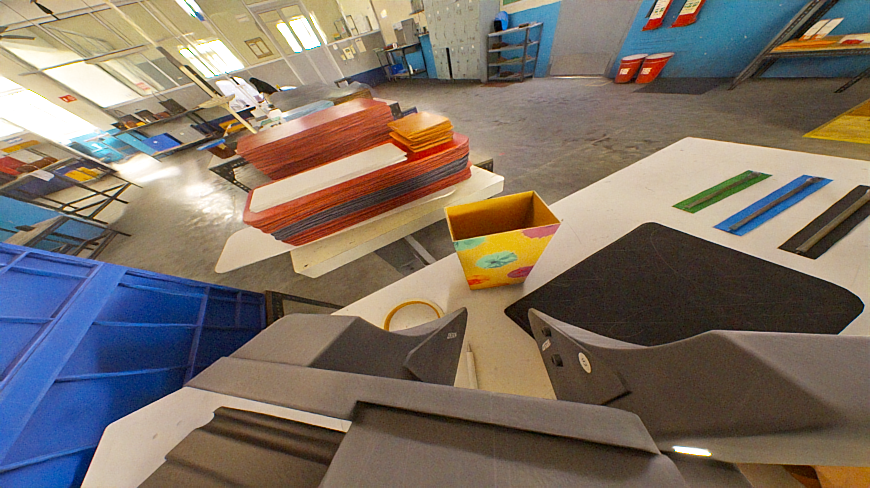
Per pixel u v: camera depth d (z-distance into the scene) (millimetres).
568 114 2236
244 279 1462
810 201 261
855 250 214
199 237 2028
